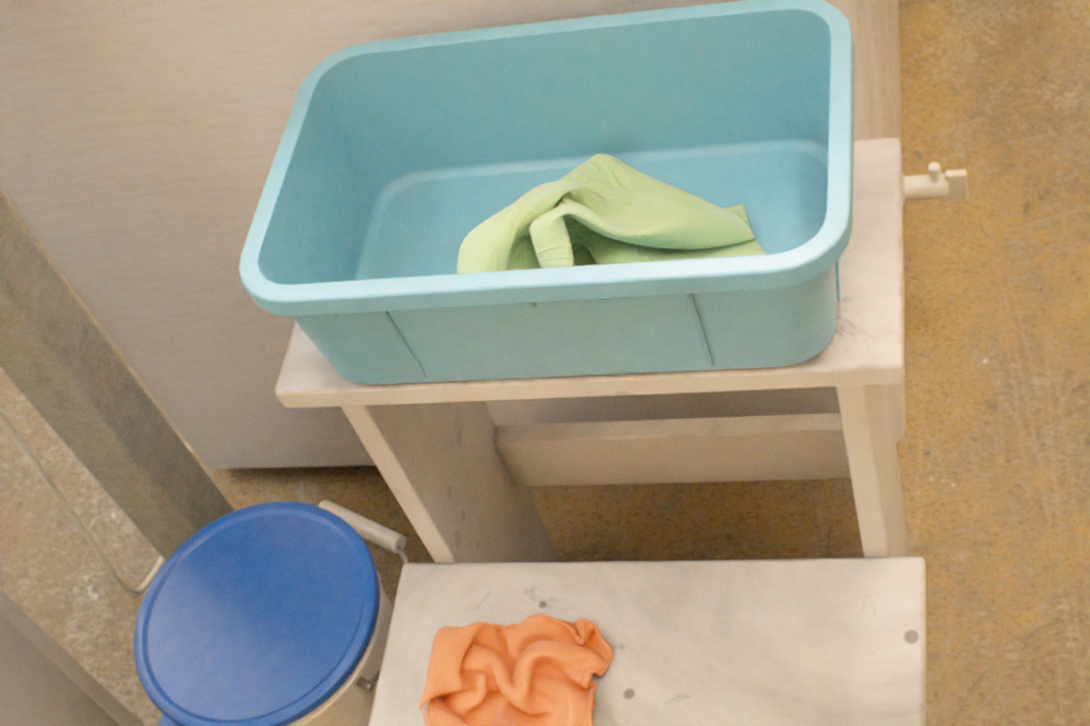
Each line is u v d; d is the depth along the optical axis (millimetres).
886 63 1393
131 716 1331
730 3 922
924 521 1357
